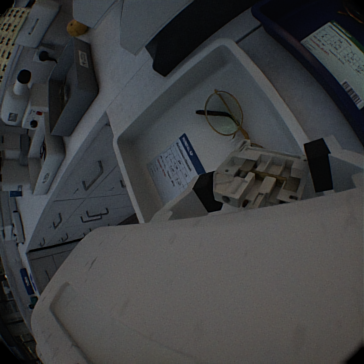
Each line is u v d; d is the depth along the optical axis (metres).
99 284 0.053
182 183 0.234
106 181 0.671
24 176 0.655
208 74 0.204
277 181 0.079
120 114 0.308
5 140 0.583
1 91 0.475
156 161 0.257
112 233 0.081
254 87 0.176
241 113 0.176
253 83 0.166
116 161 0.572
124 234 0.074
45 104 0.501
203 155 0.218
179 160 0.236
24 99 0.439
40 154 0.539
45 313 0.051
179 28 0.183
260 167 0.095
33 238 0.804
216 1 0.159
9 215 0.958
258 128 0.182
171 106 0.236
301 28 0.144
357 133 0.123
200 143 0.220
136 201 0.231
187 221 0.058
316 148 0.063
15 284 1.059
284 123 0.141
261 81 0.145
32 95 0.468
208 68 0.194
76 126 0.405
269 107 0.165
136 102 0.286
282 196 0.069
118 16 0.219
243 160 0.098
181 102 0.232
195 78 0.203
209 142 0.213
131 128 0.246
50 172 0.455
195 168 0.224
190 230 0.052
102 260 0.065
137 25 0.158
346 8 0.089
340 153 0.052
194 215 0.097
